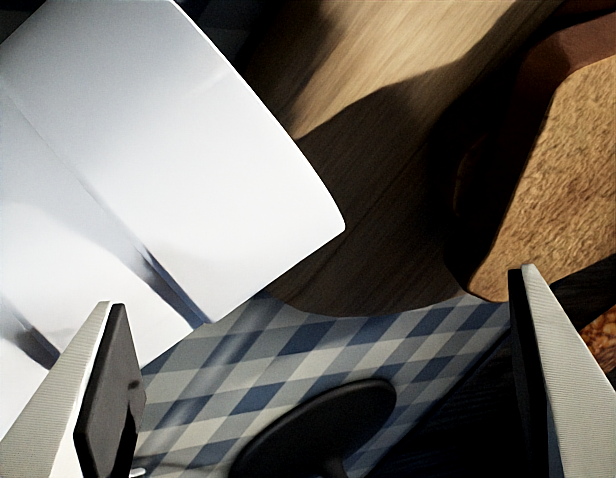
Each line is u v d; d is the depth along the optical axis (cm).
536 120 30.8
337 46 28.8
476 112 32.9
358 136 32.1
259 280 23.8
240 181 21.9
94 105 21.5
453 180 33.9
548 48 30.0
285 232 22.9
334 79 29.6
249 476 50.4
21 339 22.0
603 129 32.7
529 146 31.5
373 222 36.1
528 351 17.1
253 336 42.3
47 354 22.3
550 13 32.3
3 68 22.5
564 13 32.0
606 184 35.6
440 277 41.5
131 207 21.5
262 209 22.3
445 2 29.5
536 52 30.1
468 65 32.2
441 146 33.6
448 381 55.5
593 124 32.2
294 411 48.7
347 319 45.2
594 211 36.7
